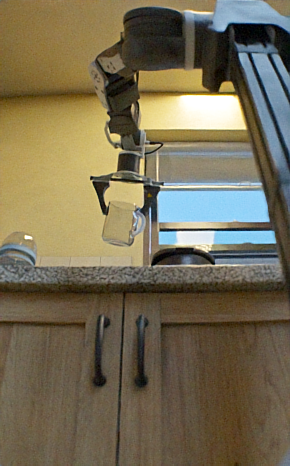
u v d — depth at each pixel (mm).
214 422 587
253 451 556
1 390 620
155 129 2079
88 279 720
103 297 725
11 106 2251
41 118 2161
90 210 1715
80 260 1542
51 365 650
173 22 665
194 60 682
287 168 445
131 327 686
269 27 643
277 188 424
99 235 1627
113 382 623
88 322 693
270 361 649
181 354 661
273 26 653
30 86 2275
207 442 568
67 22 2005
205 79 677
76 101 2262
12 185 1823
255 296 721
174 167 2030
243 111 591
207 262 1190
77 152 1965
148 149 2118
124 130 993
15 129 2103
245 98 573
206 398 612
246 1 697
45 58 2151
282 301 713
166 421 590
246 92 567
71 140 2028
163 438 573
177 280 716
